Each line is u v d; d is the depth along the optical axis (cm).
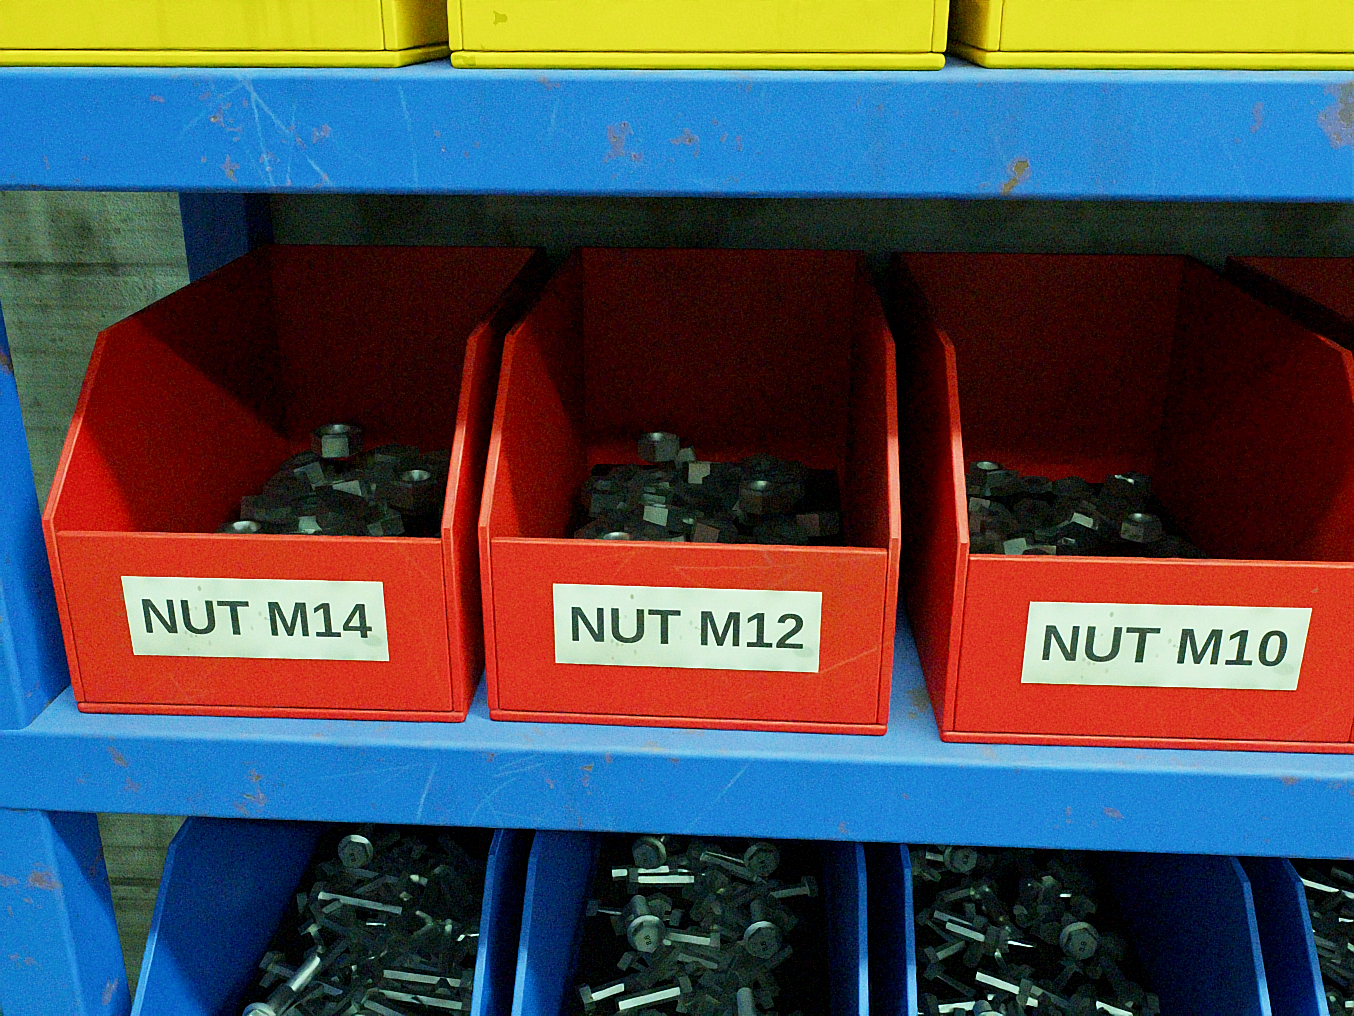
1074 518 59.7
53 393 73.9
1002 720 44.9
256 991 62.9
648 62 37.4
